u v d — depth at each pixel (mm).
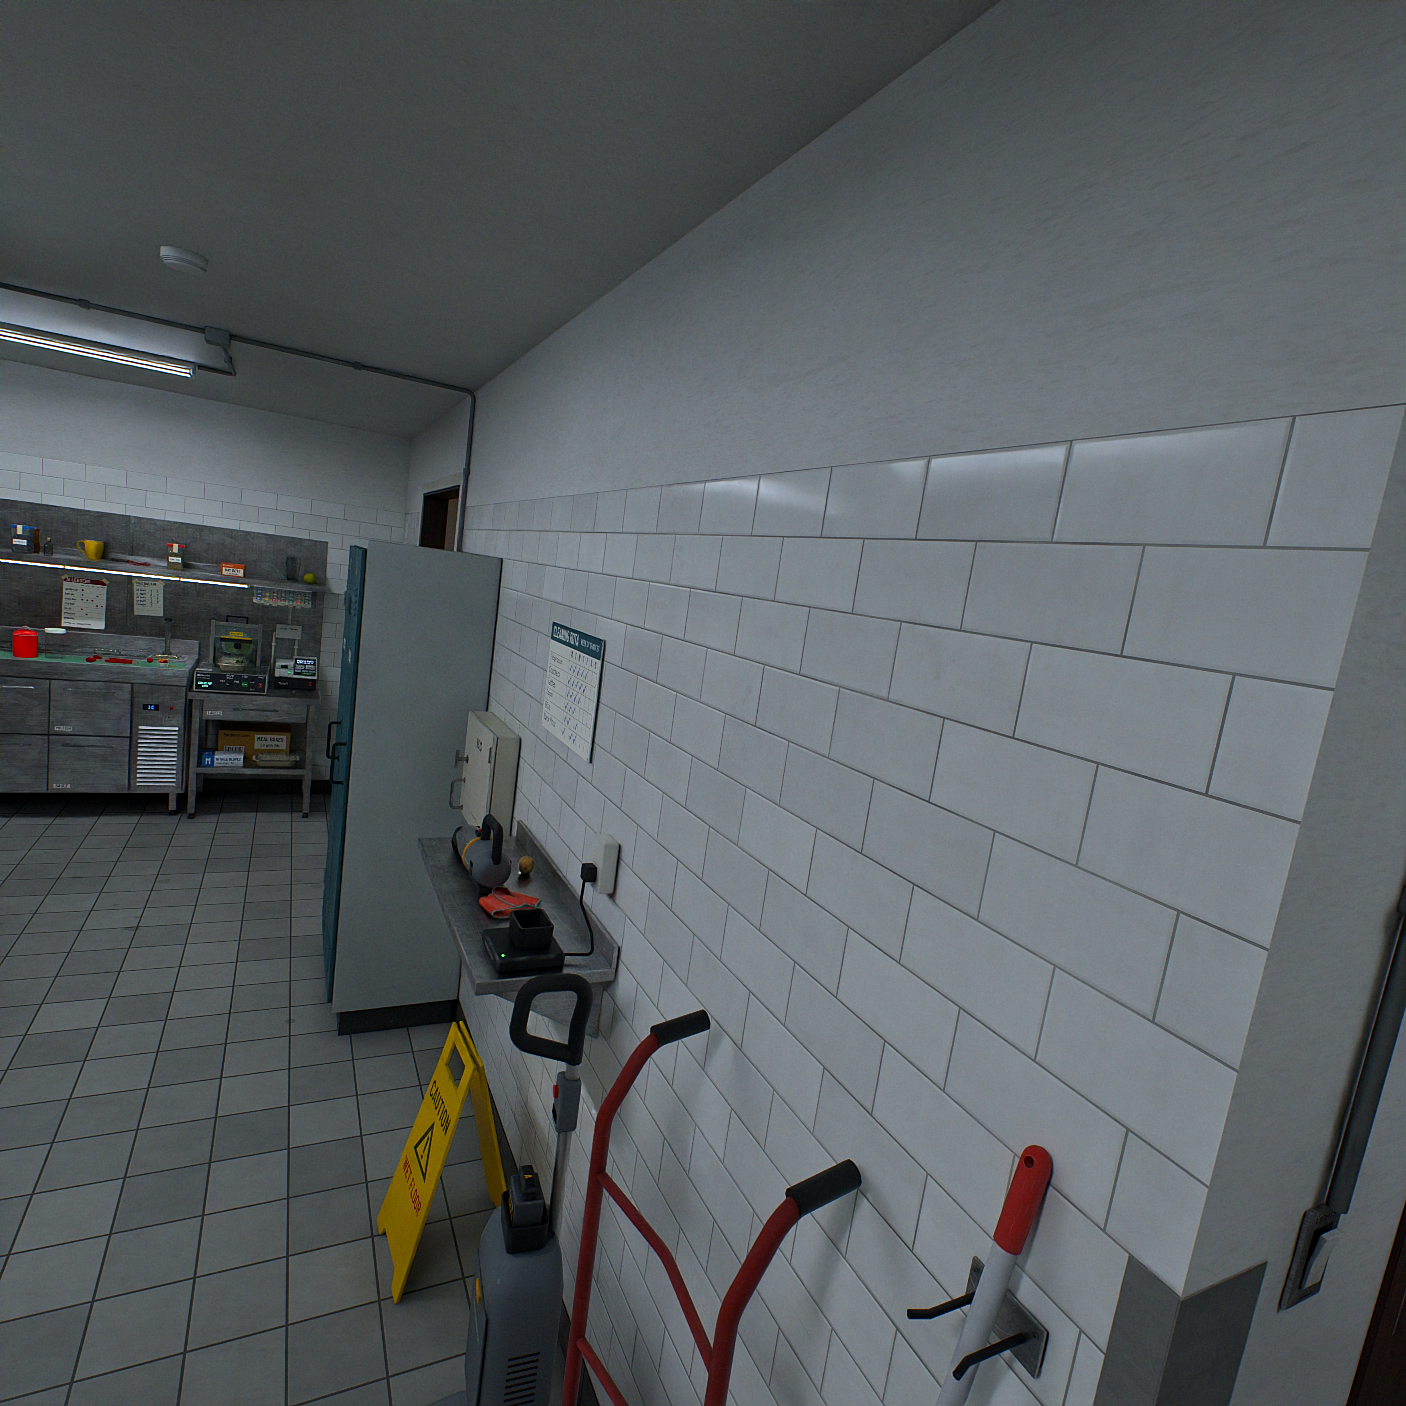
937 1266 879
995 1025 828
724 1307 901
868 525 1058
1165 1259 661
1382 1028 810
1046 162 834
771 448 1287
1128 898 708
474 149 1403
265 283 2363
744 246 1407
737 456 1386
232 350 3380
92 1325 1797
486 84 1203
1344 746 599
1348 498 577
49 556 4473
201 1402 1672
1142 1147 684
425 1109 2117
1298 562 604
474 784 2675
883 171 1073
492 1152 2075
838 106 1138
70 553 4749
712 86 1132
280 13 1103
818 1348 1053
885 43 997
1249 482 638
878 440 1050
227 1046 2806
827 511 1142
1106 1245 708
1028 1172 754
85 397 4658
